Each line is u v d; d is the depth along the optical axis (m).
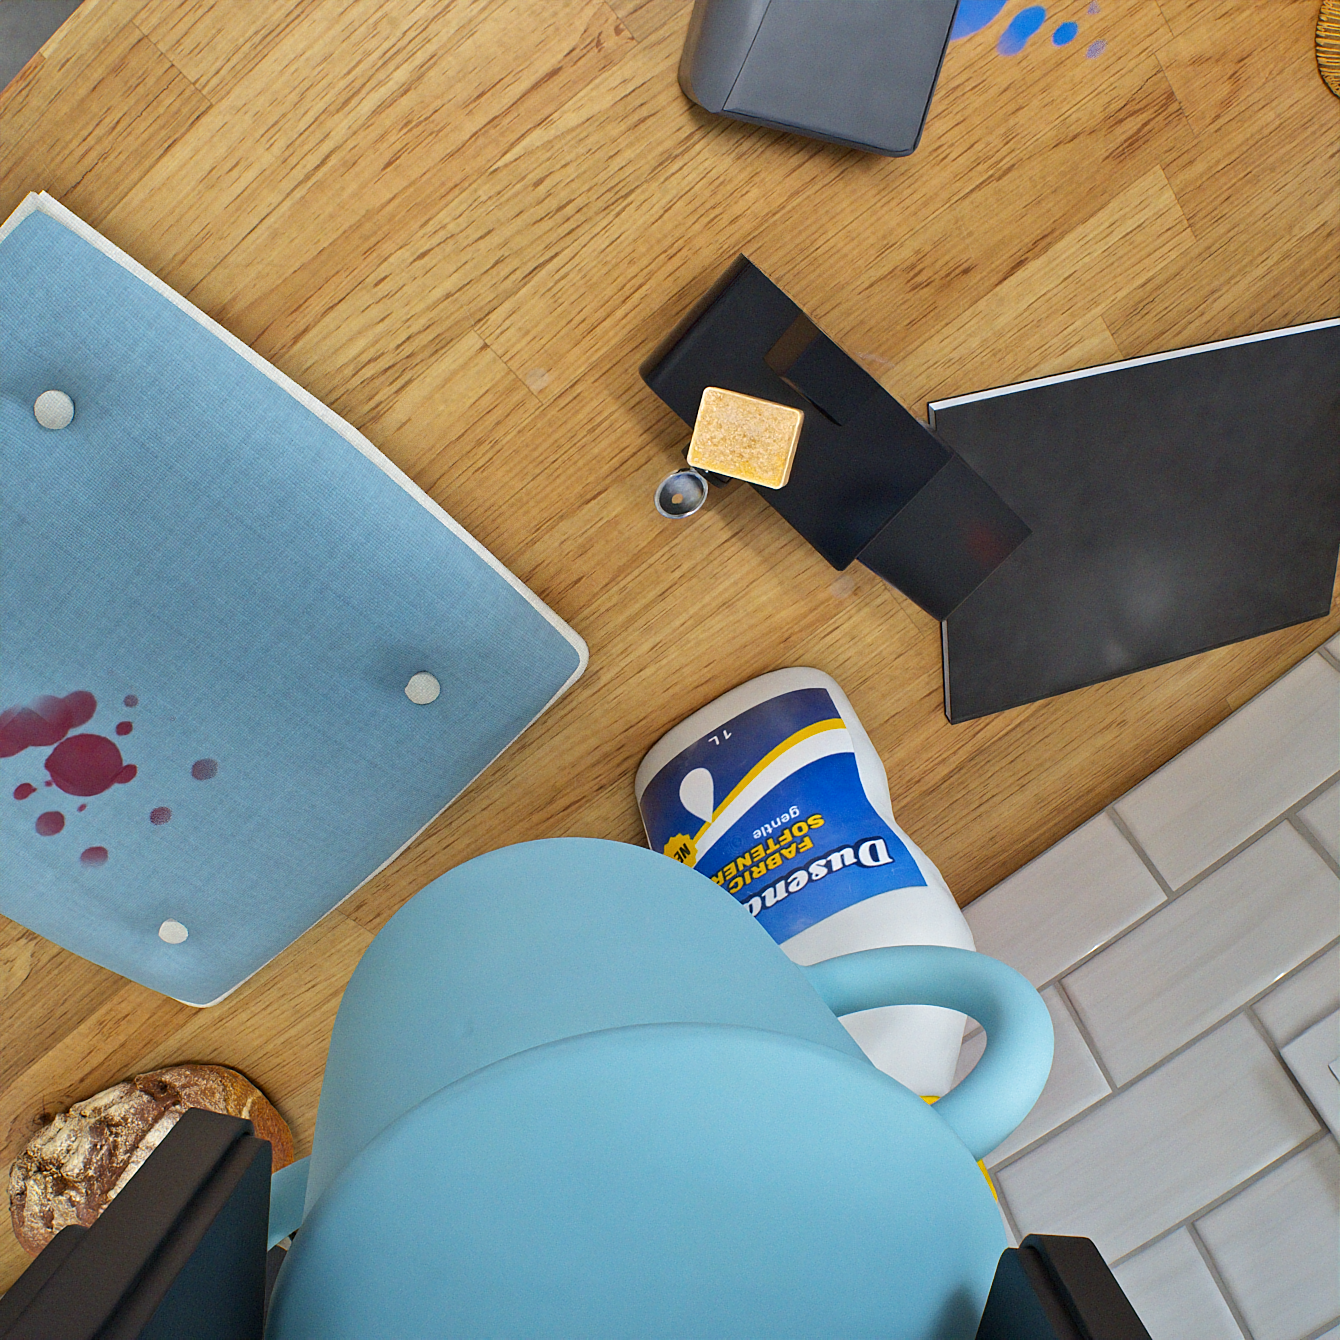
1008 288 0.478
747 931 0.143
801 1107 0.097
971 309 0.481
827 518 0.380
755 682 0.555
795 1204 0.093
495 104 0.401
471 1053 0.106
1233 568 0.573
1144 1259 0.491
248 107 0.383
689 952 0.125
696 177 0.430
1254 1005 0.533
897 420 0.369
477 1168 0.091
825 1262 0.092
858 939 0.425
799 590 0.541
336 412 0.453
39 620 0.430
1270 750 0.611
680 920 0.134
